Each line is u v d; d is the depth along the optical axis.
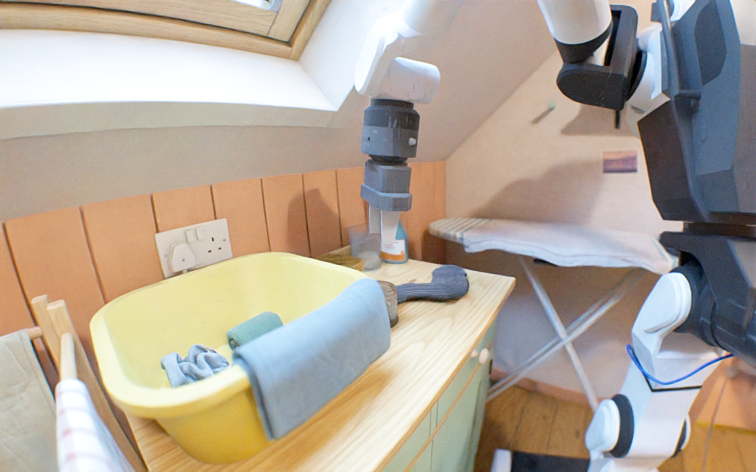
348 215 0.903
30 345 0.252
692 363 0.374
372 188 0.465
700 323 0.310
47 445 0.251
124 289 0.431
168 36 0.403
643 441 0.420
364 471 0.264
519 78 1.044
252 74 0.494
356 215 0.933
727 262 0.261
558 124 1.074
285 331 0.263
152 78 0.340
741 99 0.202
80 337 0.368
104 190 0.380
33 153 0.251
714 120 0.250
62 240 0.344
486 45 0.712
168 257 0.485
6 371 0.221
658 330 0.392
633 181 0.949
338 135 0.700
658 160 0.377
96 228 0.387
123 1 0.317
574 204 1.108
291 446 0.293
